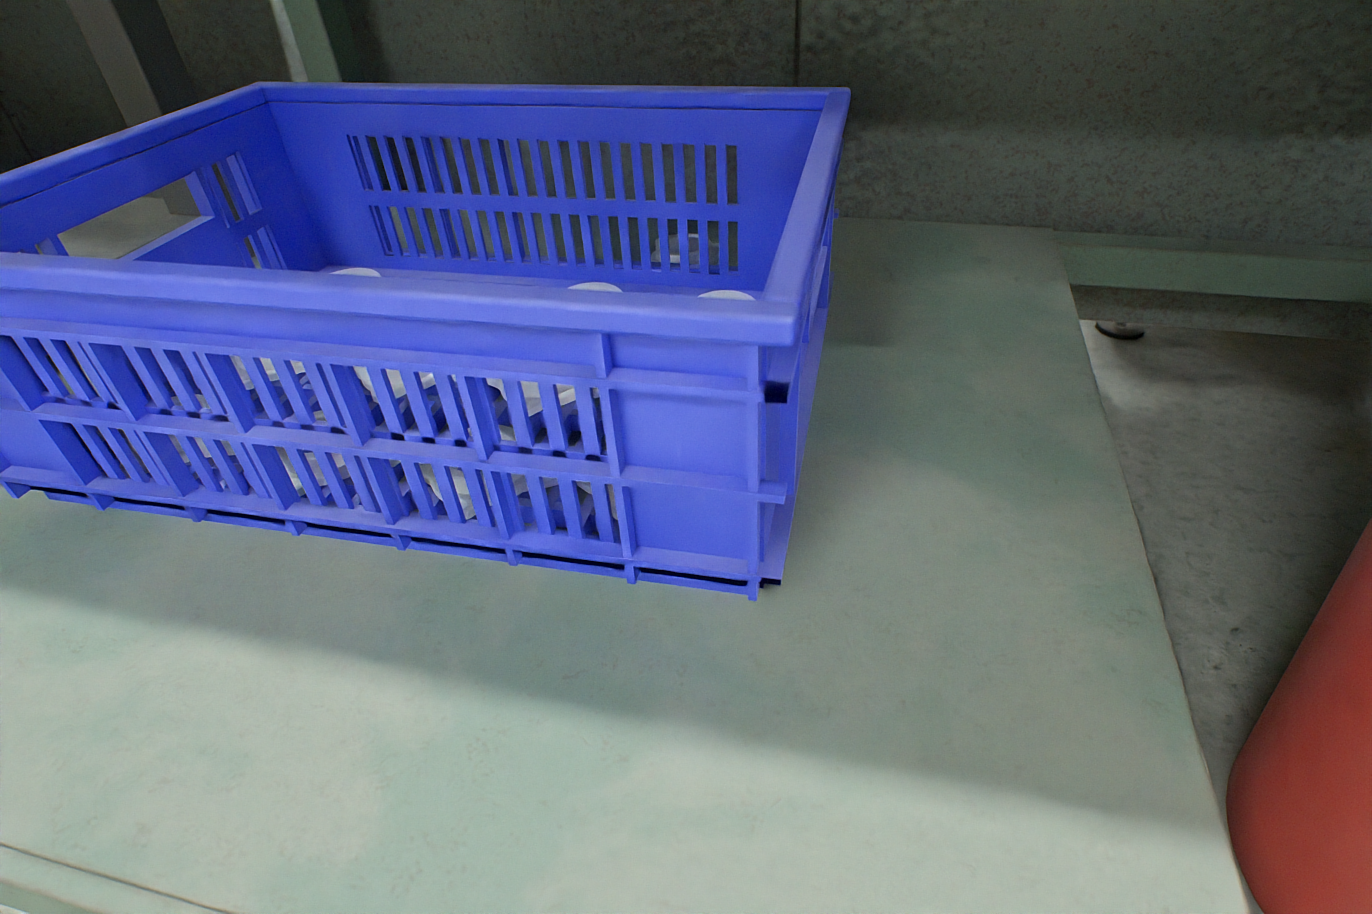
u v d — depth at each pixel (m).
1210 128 0.657
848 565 0.377
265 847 0.279
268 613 0.368
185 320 0.325
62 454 0.390
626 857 0.271
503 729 0.313
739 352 0.276
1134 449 0.742
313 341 0.316
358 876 0.269
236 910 0.262
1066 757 0.293
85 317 0.336
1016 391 0.491
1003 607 0.353
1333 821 0.357
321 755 0.307
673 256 0.644
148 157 0.484
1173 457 0.730
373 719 0.319
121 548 0.408
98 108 0.927
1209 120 0.653
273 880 0.269
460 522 0.369
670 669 0.333
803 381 0.456
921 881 0.260
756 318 0.254
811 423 0.473
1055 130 0.687
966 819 0.276
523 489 0.405
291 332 0.316
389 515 0.366
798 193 0.344
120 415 0.367
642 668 0.334
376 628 0.358
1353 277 0.638
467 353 0.303
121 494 0.400
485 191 0.581
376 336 0.307
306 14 0.716
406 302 0.280
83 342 0.336
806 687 0.323
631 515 0.339
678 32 0.714
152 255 0.494
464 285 0.281
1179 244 0.667
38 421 0.377
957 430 0.461
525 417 0.318
